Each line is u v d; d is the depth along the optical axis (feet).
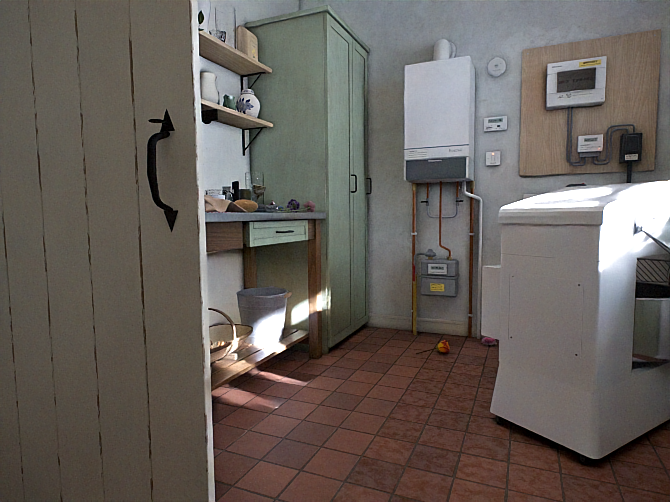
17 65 3.550
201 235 2.912
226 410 6.306
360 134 10.074
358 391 6.932
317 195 8.589
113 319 3.312
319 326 8.491
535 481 4.566
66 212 3.442
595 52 8.490
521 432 5.586
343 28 8.981
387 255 10.603
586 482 4.540
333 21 8.494
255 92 8.969
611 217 4.647
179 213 2.948
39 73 3.443
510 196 9.376
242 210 6.146
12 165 3.688
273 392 6.928
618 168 8.492
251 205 6.398
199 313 2.946
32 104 3.510
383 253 10.641
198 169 2.870
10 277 3.832
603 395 4.833
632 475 4.652
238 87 8.762
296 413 6.187
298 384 7.244
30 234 3.661
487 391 6.878
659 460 4.935
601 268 4.646
